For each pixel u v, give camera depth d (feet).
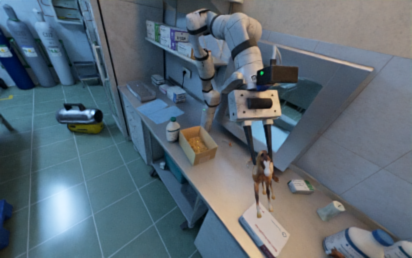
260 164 1.009
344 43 1.928
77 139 6.246
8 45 7.323
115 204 4.500
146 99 4.173
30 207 4.088
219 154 3.011
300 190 2.466
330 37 2.011
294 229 2.080
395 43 1.634
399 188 1.949
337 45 1.980
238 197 2.327
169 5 4.434
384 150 1.947
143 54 4.894
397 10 1.562
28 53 7.789
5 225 3.706
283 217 2.191
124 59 4.607
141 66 5.072
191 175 2.506
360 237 1.609
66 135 6.319
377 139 1.965
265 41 2.519
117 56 4.437
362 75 1.576
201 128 3.117
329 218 2.220
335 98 1.803
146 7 4.227
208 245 3.013
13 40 7.520
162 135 3.184
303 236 2.026
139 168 5.627
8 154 5.210
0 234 3.316
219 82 3.836
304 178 2.840
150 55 5.062
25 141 5.747
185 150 2.827
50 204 4.222
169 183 4.703
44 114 7.124
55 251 3.486
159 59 5.354
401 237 2.082
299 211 2.309
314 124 2.062
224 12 2.932
